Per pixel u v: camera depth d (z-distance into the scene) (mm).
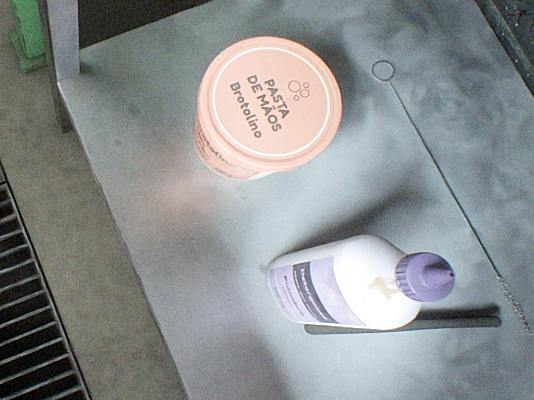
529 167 552
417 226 541
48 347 823
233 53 474
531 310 524
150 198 547
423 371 513
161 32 584
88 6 785
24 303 836
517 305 525
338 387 510
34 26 677
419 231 540
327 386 510
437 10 588
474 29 584
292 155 454
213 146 484
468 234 539
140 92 570
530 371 512
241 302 526
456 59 577
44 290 703
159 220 543
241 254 536
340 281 375
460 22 585
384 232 540
